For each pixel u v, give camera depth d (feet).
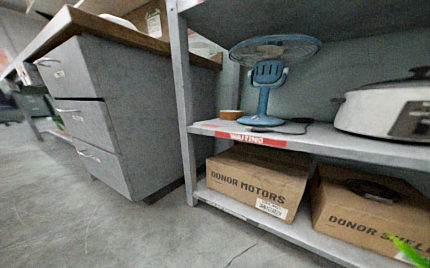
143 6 2.928
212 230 1.796
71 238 1.678
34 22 11.749
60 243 1.619
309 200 1.906
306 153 2.310
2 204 2.206
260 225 1.560
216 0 1.021
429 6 1.067
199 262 1.441
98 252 1.527
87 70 1.214
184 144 1.731
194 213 2.062
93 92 1.304
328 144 0.973
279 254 1.522
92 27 1.076
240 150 2.310
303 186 1.355
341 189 1.481
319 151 0.994
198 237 1.703
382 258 1.210
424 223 1.076
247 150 2.313
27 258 1.465
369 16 1.199
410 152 0.834
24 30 11.465
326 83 1.908
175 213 2.059
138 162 1.818
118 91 1.436
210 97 2.717
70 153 4.282
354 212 1.207
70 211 2.080
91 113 1.516
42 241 1.640
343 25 1.345
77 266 1.398
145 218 1.968
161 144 2.045
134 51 1.463
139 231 1.774
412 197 1.365
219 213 2.066
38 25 11.943
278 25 1.355
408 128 0.894
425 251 1.068
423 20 1.252
